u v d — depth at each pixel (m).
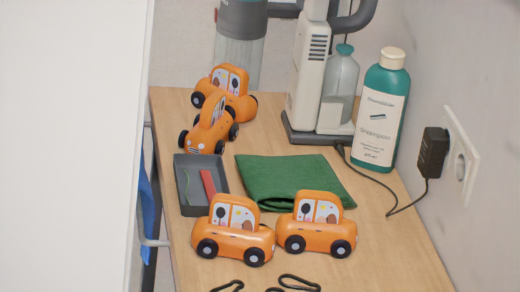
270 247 1.630
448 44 1.725
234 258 1.643
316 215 1.669
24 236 1.104
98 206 1.102
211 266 1.620
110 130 1.066
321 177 1.827
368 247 1.712
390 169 1.904
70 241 1.116
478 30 1.611
